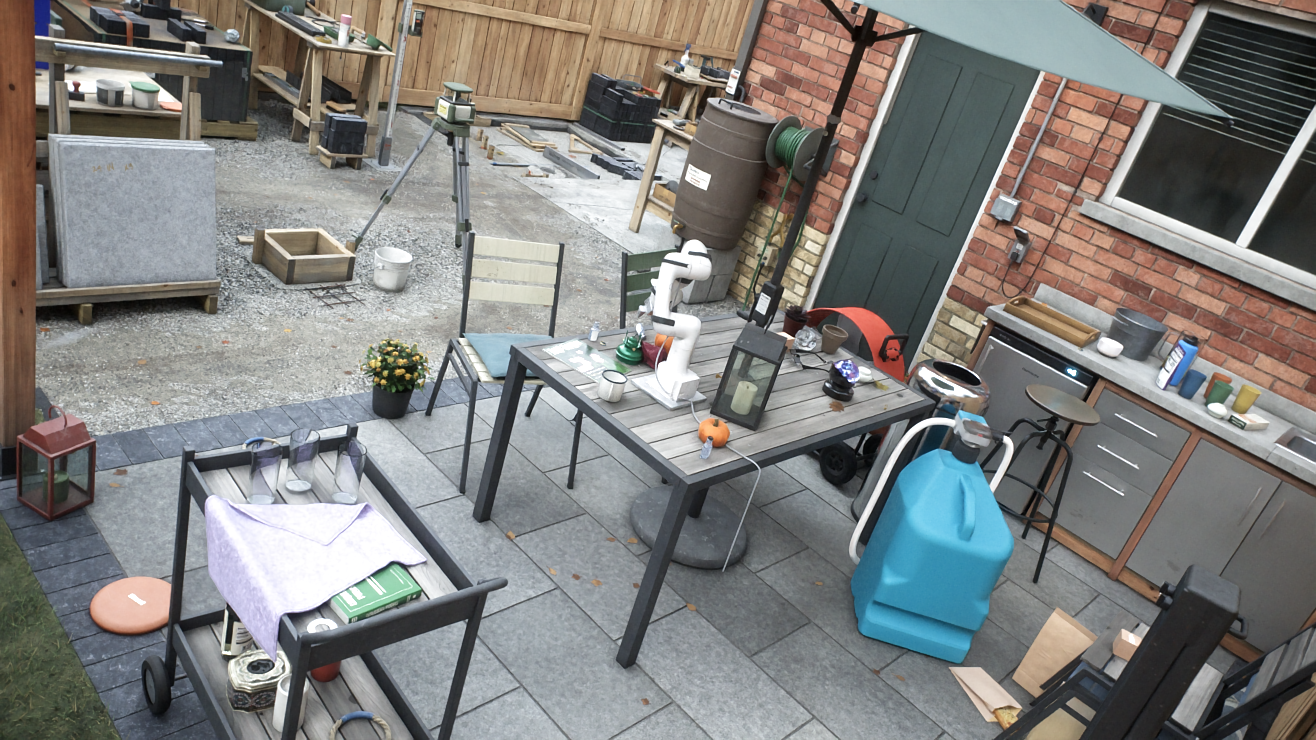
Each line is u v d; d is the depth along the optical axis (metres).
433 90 8.818
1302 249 5.430
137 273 4.132
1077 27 2.576
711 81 10.606
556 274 4.050
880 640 3.644
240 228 5.345
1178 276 4.791
